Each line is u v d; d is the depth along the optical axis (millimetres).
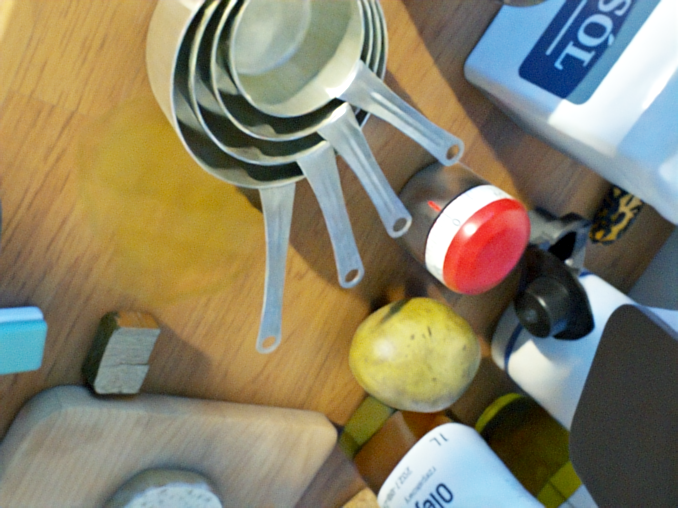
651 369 74
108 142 297
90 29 269
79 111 284
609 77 329
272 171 317
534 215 497
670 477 68
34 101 272
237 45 302
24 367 315
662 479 69
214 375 411
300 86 306
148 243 335
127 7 272
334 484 555
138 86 292
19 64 262
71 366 350
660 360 73
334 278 425
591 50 339
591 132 328
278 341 357
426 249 398
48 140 283
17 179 284
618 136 319
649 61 319
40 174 289
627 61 326
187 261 355
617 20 334
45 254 309
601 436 82
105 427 359
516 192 482
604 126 325
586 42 341
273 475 468
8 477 341
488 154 443
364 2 283
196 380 405
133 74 288
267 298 336
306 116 309
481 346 569
